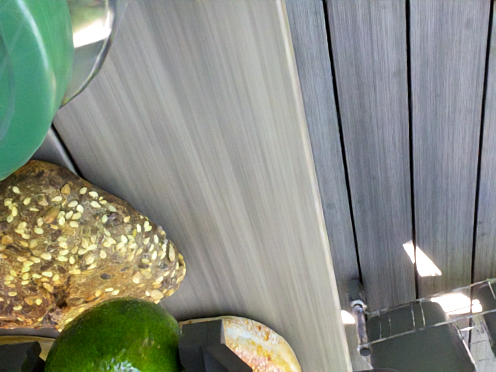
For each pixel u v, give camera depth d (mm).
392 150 1278
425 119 1223
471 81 1162
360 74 1150
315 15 1067
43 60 97
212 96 244
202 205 287
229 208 288
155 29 224
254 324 344
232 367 181
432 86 1169
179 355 209
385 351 1399
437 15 1070
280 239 303
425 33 1093
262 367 339
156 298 294
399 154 1285
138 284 283
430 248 1493
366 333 1433
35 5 94
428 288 1602
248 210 289
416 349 1362
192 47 229
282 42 227
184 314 347
